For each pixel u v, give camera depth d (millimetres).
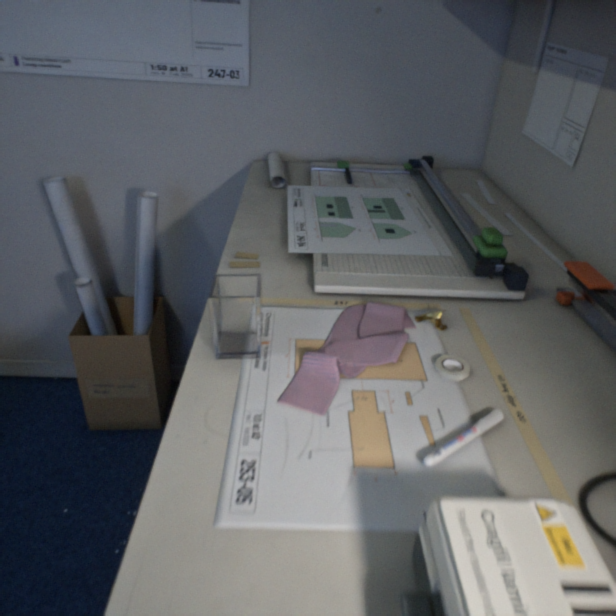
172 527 495
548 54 1224
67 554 1422
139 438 1804
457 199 1378
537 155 1264
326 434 609
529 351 775
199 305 1917
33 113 1574
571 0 1128
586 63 1057
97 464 1697
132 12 1437
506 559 379
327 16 1444
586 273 877
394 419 635
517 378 717
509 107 1445
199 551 474
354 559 474
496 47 1483
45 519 1514
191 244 1793
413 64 1506
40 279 1862
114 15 1440
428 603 400
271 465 565
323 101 1557
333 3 1428
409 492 541
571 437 621
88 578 1367
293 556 474
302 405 646
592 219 1019
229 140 1615
